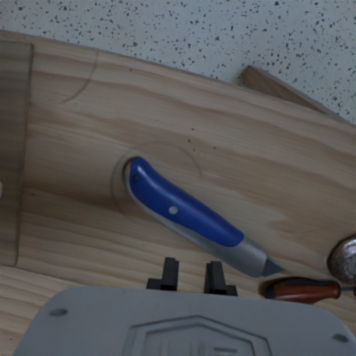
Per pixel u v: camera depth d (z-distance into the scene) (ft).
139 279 1.463
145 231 1.369
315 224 1.280
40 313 0.455
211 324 0.409
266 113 1.133
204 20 3.065
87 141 1.243
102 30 3.202
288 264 1.364
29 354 0.377
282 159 1.193
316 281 1.353
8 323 1.632
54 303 0.468
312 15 2.914
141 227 1.364
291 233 1.307
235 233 1.268
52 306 0.462
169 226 1.275
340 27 2.921
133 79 1.136
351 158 1.158
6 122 1.192
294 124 1.136
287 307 0.446
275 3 2.917
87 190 1.322
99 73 1.139
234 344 0.381
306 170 1.198
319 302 1.423
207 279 0.656
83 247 1.426
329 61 3.069
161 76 1.122
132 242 1.395
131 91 1.154
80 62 1.129
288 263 1.362
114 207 1.340
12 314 1.607
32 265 1.485
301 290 1.324
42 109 1.209
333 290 1.334
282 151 1.181
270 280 1.403
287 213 1.275
